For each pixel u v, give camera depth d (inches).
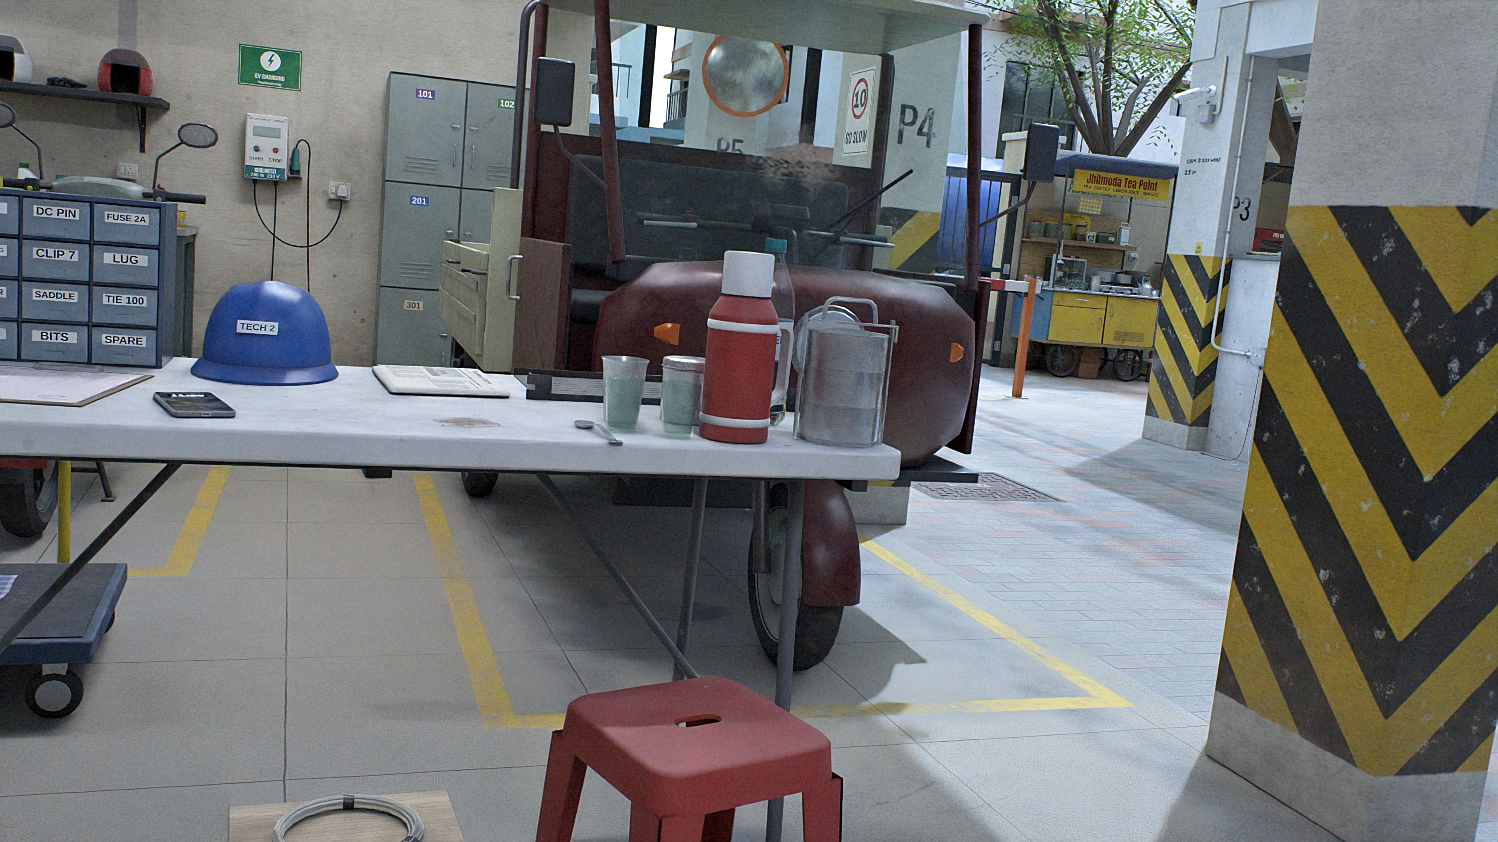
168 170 243.34
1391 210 90.74
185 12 239.75
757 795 54.94
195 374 75.58
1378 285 91.59
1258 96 291.94
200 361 77.20
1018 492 224.87
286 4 244.89
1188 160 305.52
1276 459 100.70
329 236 254.32
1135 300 478.89
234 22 242.61
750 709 60.76
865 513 186.14
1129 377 485.74
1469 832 93.78
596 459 65.38
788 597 73.68
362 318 258.90
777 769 55.48
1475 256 84.87
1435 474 86.96
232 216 248.18
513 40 258.99
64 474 123.09
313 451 60.98
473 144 243.35
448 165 242.57
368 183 254.94
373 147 254.10
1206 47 300.28
